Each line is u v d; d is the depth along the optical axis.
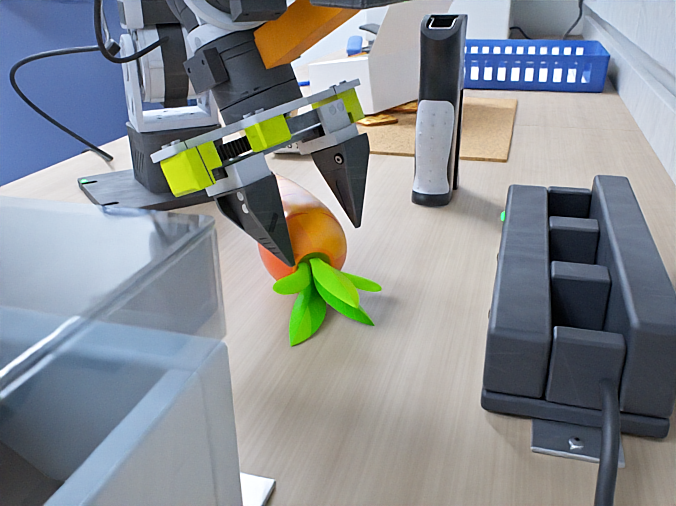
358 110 0.455
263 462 0.286
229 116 0.392
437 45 0.542
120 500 0.166
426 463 0.283
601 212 0.407
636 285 0.304
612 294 0.331
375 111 0.911
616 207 0.403
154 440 0.180
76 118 1.636
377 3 0.277
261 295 0.434
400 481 0.274
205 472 0.214
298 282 0.385
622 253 0.339
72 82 1.592
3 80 1.512
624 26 0.914
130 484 0.170
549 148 0.775
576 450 0.285
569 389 0.293
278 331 0.390
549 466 0.281
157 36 0.557
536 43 1.333
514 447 0.292
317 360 0.360
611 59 1.241
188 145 0.355
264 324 0.398
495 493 0.267
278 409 0.320
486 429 0.304
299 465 0.284
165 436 0.185
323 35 0.367
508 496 0.265
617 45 1.255
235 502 0.243
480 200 0.605
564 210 0.477
